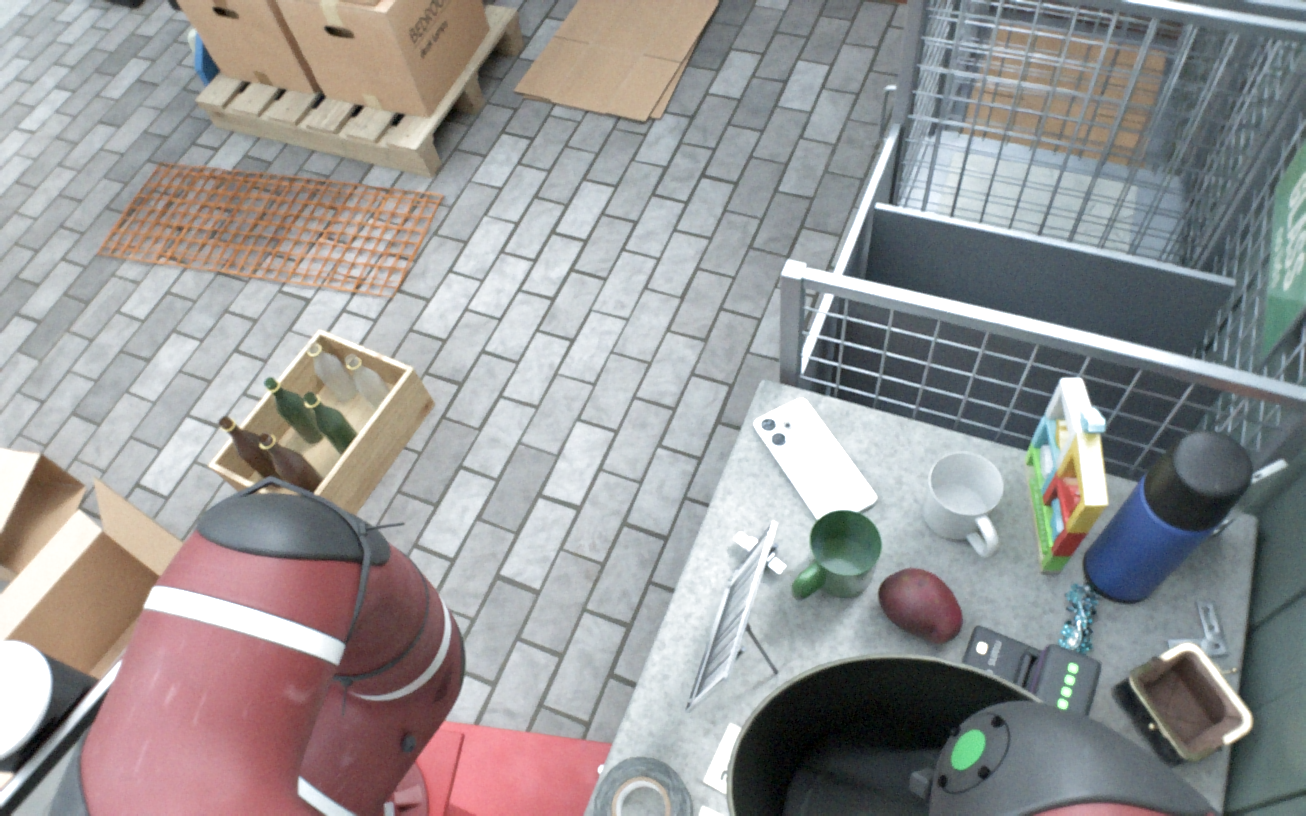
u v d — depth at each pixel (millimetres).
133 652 447
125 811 404
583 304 2306
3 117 3041
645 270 2338
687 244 2365
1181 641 949
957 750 374
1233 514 947
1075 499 893
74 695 623
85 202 2748
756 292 2257
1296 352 975
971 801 349
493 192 2551
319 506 510
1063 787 334
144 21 3225
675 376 2156
